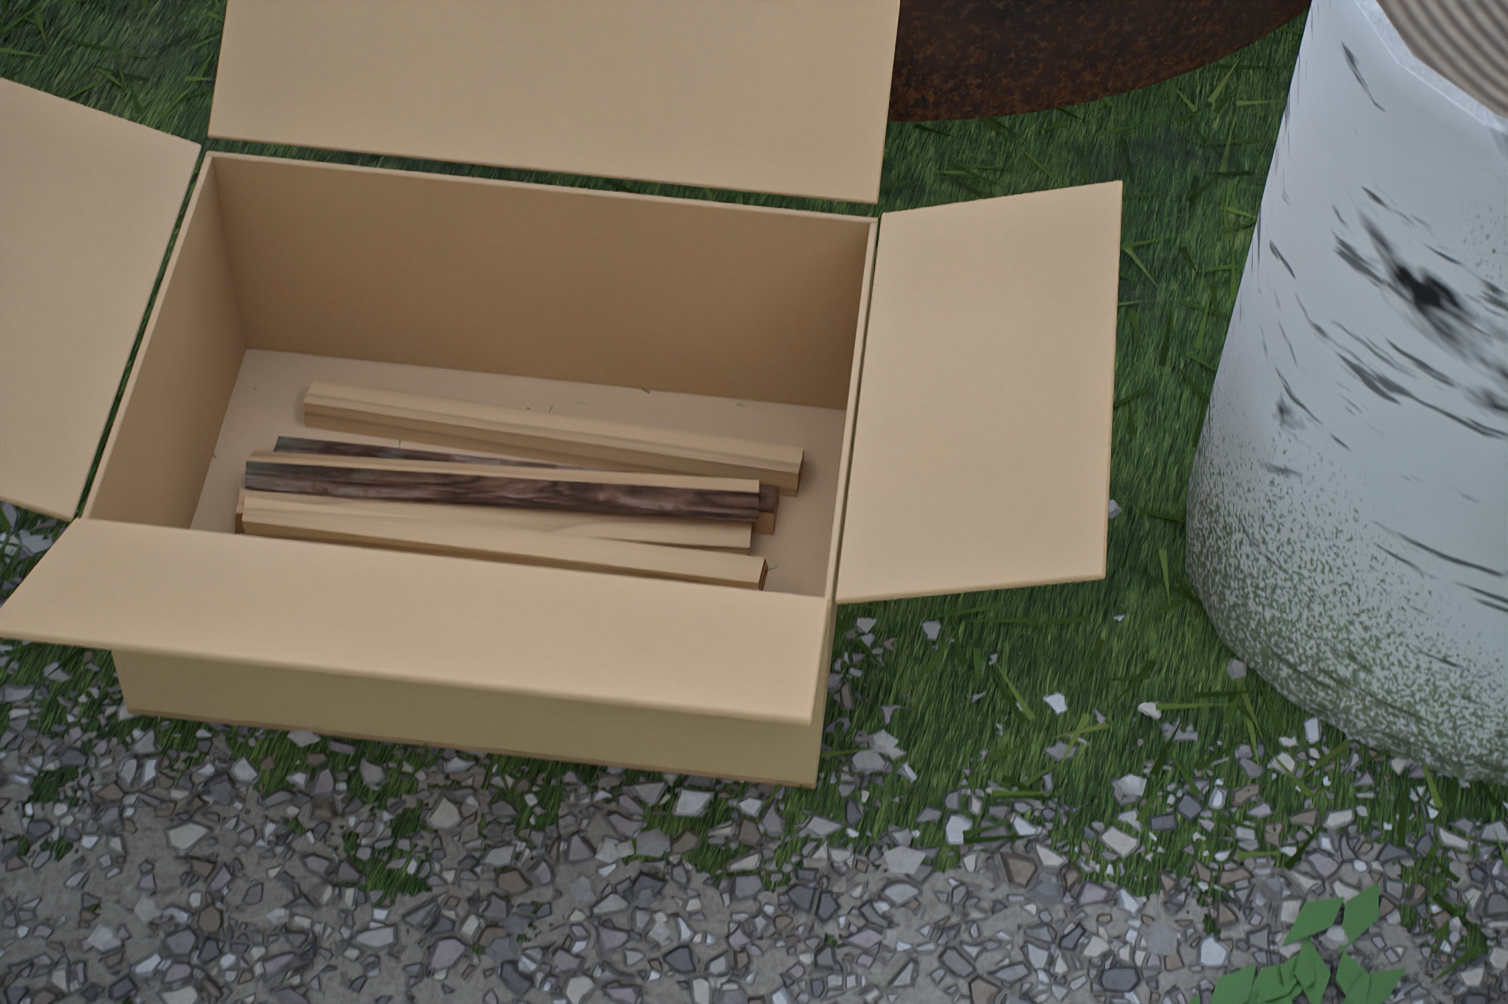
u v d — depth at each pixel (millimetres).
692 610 1260
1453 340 1220
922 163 1709
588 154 1458
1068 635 1485
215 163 1474
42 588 1226
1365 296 1245
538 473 1503
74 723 1431
